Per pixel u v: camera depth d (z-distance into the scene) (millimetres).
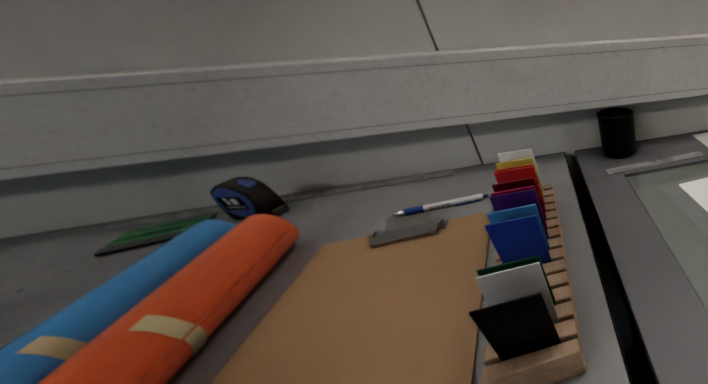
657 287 382
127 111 453
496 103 606
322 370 301
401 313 356
